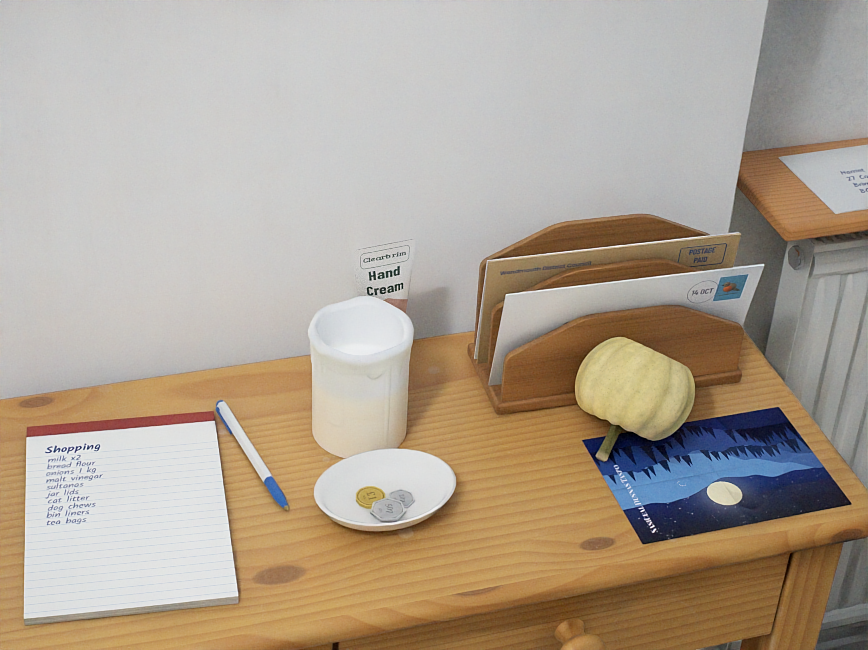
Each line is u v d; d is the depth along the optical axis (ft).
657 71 4.372
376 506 3.910
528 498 4.017
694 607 4.109
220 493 3.943
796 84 5.122
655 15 4.265
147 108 3.975
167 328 4.377
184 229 4.211
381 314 4.113
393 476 4.023
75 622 3.601
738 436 4.254
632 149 4.500
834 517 4.009
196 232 4.227
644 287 4.174
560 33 4.210
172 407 4.250
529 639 3.984
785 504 4.038
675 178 4.606
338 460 4.104
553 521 3.952
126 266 4.223
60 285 4.195
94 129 3.965
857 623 6.493
